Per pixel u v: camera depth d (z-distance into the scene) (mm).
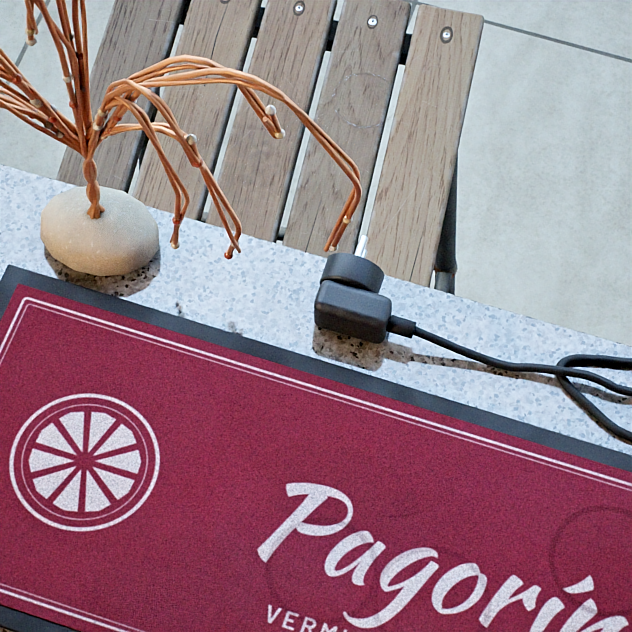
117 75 1592
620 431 1127
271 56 1603
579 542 1094
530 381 1148
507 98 2377
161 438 1122
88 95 1046
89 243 1154
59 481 1108
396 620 1070
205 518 1098
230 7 1628
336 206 1534
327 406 1134
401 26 1622
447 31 1619
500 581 1082
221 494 1105
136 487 1107
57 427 1124
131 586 1077
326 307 1134
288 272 1182
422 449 1121
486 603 1076
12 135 2339
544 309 2233
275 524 1097
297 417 1130
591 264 2263
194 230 1196
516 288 2246
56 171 2315
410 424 1129
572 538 1095
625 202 2306
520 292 2244
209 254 1188
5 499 1102
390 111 2365
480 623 1070
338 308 1133
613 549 1092
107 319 1160
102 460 1114
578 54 2412
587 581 1083
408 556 1089
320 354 1155
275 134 1026
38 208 1202
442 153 1559
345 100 1584
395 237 1520
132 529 1094
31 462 1113
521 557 1089
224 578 1080
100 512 1099
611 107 2373
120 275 1179
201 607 1072
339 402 1135
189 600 1074
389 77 1596
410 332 1140
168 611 1070
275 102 1581
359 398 1136
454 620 1070
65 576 1079
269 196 1537
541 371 1143
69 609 1070
